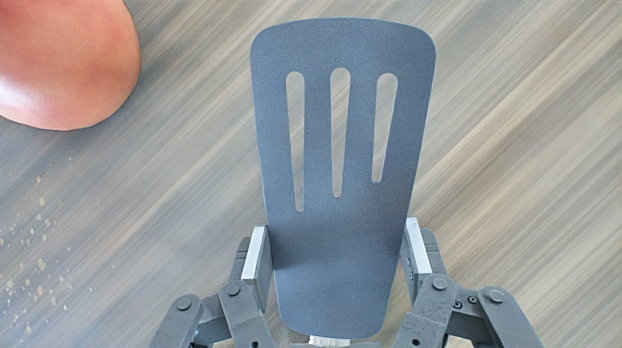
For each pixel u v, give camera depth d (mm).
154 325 218
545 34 204
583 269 193
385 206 172
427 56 148
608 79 199
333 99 216
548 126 201
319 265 187
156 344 138
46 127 193
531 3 207
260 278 167
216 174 220
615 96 198
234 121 222
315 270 188
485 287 143
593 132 198
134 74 205
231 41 226
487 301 138
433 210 204
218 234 218
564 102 201
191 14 230
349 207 175
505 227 199
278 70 157
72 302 225
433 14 213
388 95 212
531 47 205
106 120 232
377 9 217
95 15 176
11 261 232
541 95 202
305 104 161
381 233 177
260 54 157
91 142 232
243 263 174
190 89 227
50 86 172
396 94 154
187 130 225
